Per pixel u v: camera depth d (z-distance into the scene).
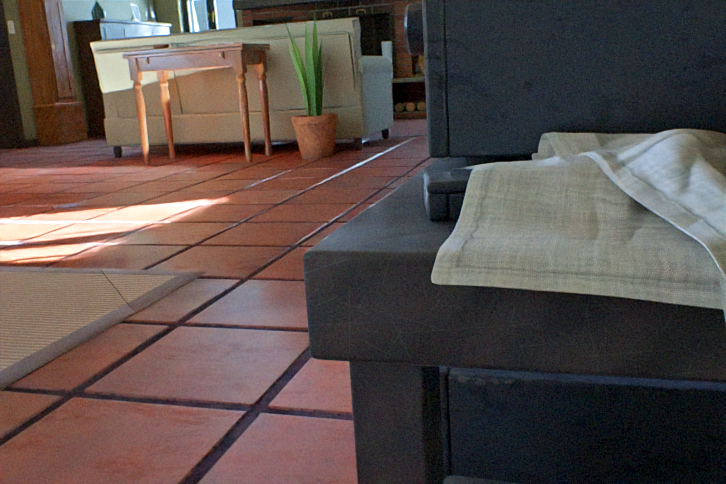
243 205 3.090
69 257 2.354
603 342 0.291
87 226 2.845
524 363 0.302
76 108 7.496
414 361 0.317
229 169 4.360
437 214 0.364
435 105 0.507
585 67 0.476
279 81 4.953
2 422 1.193
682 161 0.321
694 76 0.459
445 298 0.306
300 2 8.038
